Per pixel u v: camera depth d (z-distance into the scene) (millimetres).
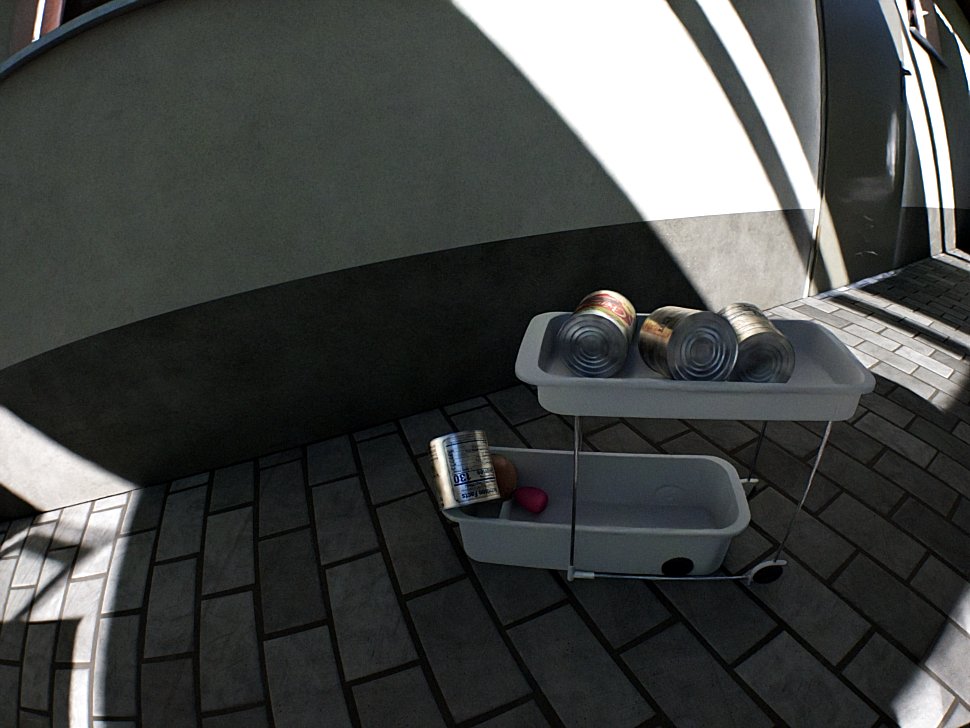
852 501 639
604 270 1073
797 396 405
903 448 728
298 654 488
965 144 2157
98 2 468
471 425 954
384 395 955
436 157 805
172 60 529
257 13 560
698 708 400
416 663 488
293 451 896
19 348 555
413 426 960
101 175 547
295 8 585
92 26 408
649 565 569
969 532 494
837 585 502
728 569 573
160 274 665
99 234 583
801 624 466
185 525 691
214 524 699
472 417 980
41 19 385
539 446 875
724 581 555
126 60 485
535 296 1019
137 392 713
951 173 2074
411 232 844
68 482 685
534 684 457
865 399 904
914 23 1606
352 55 664
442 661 489
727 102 1032
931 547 503
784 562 513
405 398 979
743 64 1005
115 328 654
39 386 600
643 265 1119
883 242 1698
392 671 476
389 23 663
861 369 412
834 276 1556
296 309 805
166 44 510
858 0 1075
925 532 533
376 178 775
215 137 622
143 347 693
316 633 521
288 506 747
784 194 1265
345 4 617
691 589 553
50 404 623
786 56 1056
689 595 545
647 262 1121
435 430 943
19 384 573
